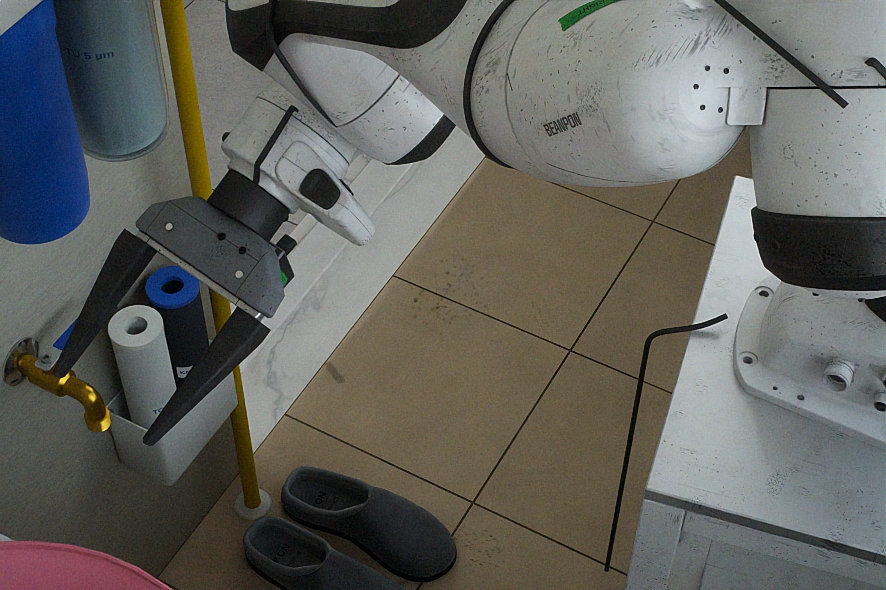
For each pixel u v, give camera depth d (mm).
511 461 2184
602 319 2370
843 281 722
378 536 2035
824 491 1175
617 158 744
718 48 723
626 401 2260
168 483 1784
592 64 732
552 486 2155
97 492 1799
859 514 1161
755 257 1344
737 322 1292
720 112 725
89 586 968
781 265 740
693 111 719
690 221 2519
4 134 1208
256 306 1067
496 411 2245
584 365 2307
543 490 2151
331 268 2438
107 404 1738
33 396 1587
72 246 1544
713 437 1209
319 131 1076
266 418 2232
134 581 955
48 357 1504
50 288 1537
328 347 2326
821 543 1153
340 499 2120
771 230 738
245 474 2052
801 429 1215
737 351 1258
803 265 728
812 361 1208
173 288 1703
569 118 750
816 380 1221
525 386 2278
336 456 2187
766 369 1243
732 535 1187
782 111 718
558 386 2278
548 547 2087
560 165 786
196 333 1713
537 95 767
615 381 2286
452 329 2353
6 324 1490
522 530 2105
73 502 1754
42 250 1498
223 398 1825
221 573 2053
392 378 2286
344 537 2087
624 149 734
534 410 2247
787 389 1231
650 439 2213
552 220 2517
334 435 2212
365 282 2418
